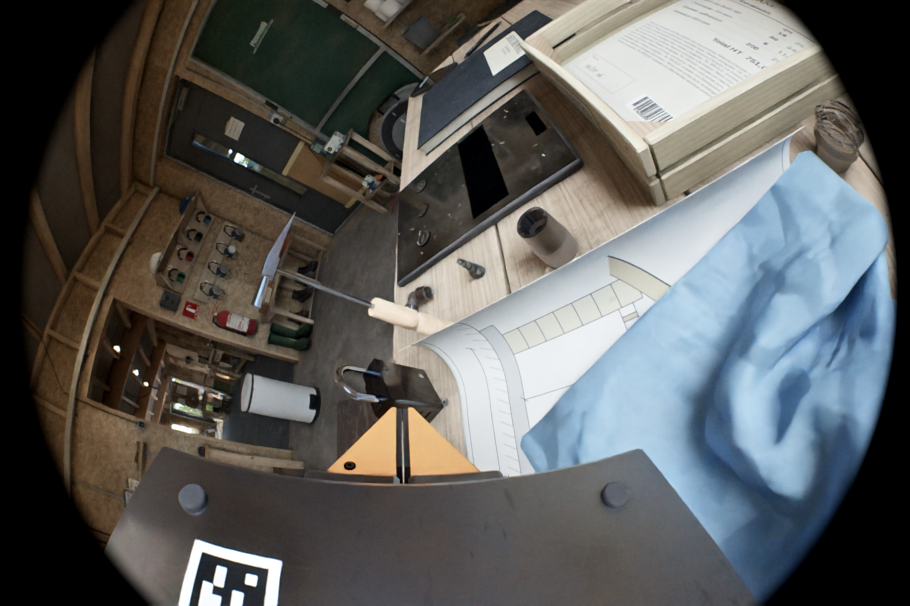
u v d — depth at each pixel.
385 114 1.551
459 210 0.317
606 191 0.211
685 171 0.147
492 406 0.220
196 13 0.851
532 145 0.270
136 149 1.519
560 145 0.244
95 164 1.023
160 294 1.840
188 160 1.959
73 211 0.936
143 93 1.135
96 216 1.271
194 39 0.998
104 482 0.797
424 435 0.090
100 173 1.153
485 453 0.209
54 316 0.845
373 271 2.141
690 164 0.142
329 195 2.733
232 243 2.618
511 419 0.205
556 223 0.196
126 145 1.319
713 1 0.135
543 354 0.205
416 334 0.316
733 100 0.097
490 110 0.373
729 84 0.131
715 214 0.127
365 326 1.958
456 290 0.295
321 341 2.454
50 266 0.779
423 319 0.250
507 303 0.194
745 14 0.107
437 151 0.433
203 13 0.881
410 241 0.366
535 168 0.257
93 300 1.285
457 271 0.304
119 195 1.665
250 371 4.866
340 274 2.618
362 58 1.498
